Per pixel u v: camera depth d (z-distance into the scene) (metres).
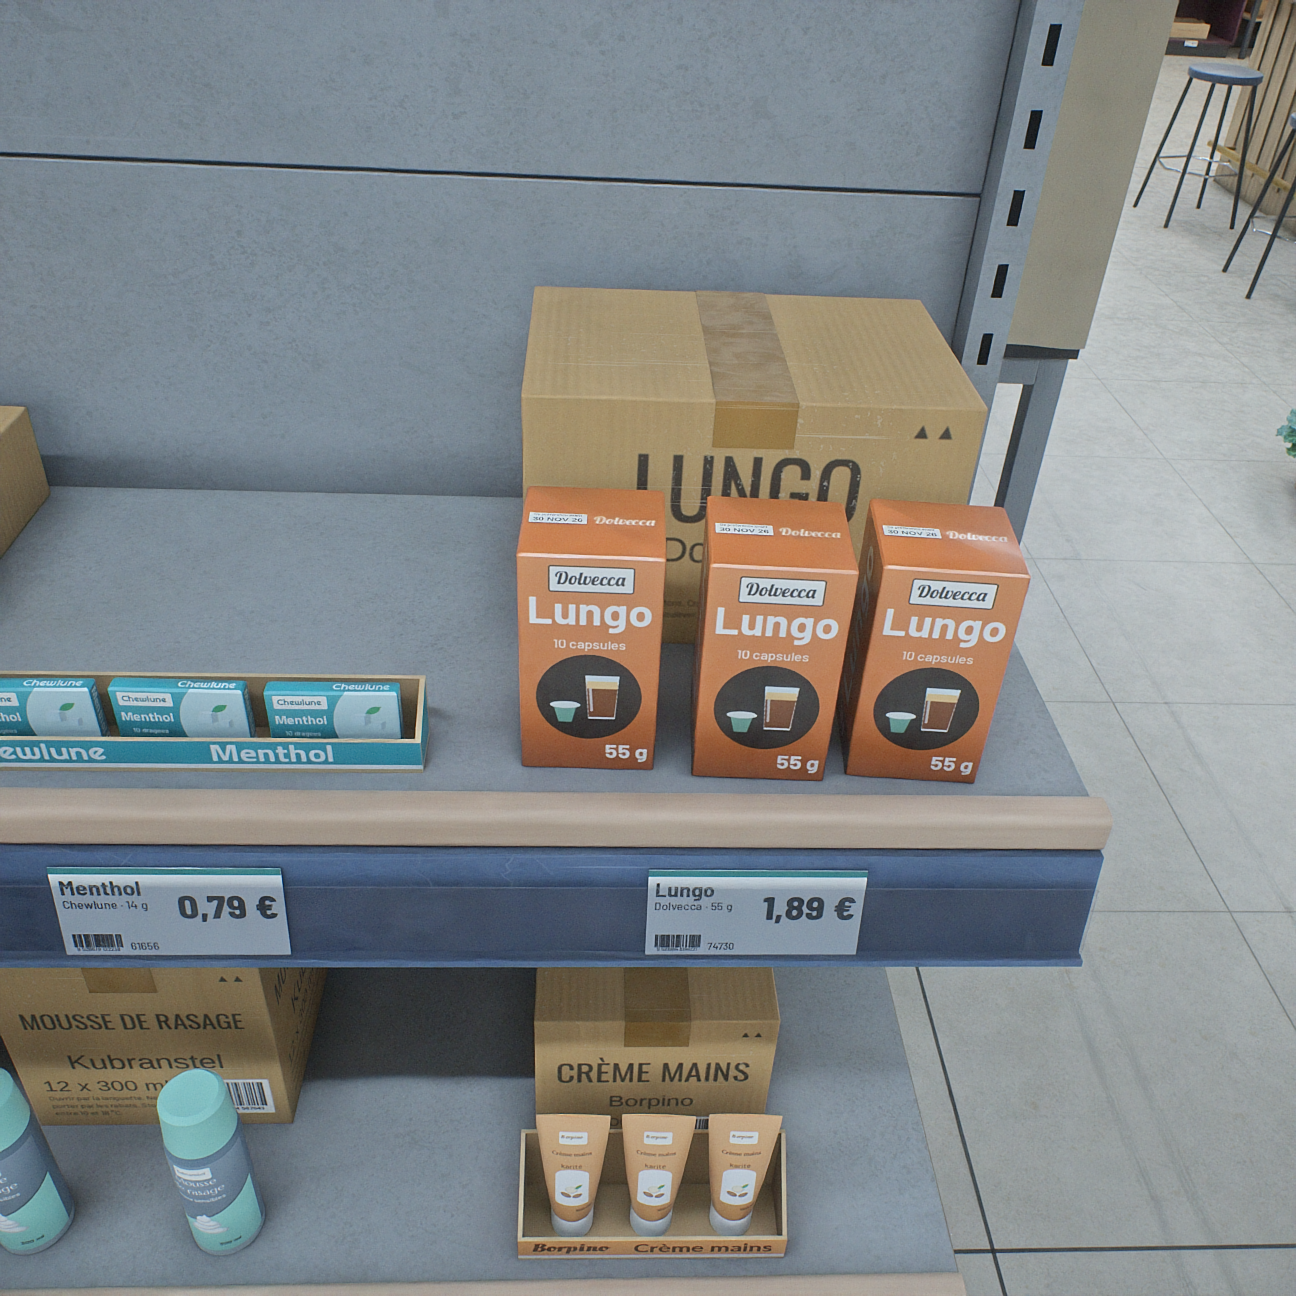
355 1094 0.991
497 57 0.770
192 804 0.614
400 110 0.786
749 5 0.759
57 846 0.621
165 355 0.877
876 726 0.657
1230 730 2.555
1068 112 1.712
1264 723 2.581
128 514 0.871
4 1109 0.794
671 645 0.774
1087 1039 1.892
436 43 0.764
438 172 0.818
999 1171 1.701
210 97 0.777
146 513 0.874
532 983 1.091
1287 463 3.638
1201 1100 1.813
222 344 0.874
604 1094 0.910
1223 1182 1.705
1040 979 1.984
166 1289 0.844
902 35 0.773
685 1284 0.865
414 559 0.842
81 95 0.773
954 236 0.851
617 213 0.831
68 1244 0.879
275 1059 0.916
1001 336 0.865
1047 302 1.871
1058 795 0.675
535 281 0.857
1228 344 4.441
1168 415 3.885
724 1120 0.841
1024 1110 1.783
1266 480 3.537
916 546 0.615
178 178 0.805
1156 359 4.280
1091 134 1.727
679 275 0.859
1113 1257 1.609
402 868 0.634
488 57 0.770
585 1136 0.840
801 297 0.822
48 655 0.731
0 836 0.612
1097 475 3.506
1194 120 7.716
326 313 0.864
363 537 0.862
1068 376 4.109
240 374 0.888
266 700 0.644
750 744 0.658
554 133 0.799
